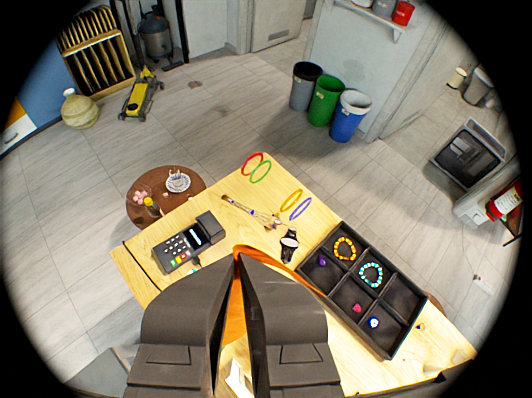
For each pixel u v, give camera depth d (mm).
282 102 2312
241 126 2092
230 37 2658
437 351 497
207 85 2364
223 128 2062
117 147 1869
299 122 2181
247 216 643
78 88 1915
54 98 1755
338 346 498
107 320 1240
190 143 1945
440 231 1711
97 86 2120
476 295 1465
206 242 573
